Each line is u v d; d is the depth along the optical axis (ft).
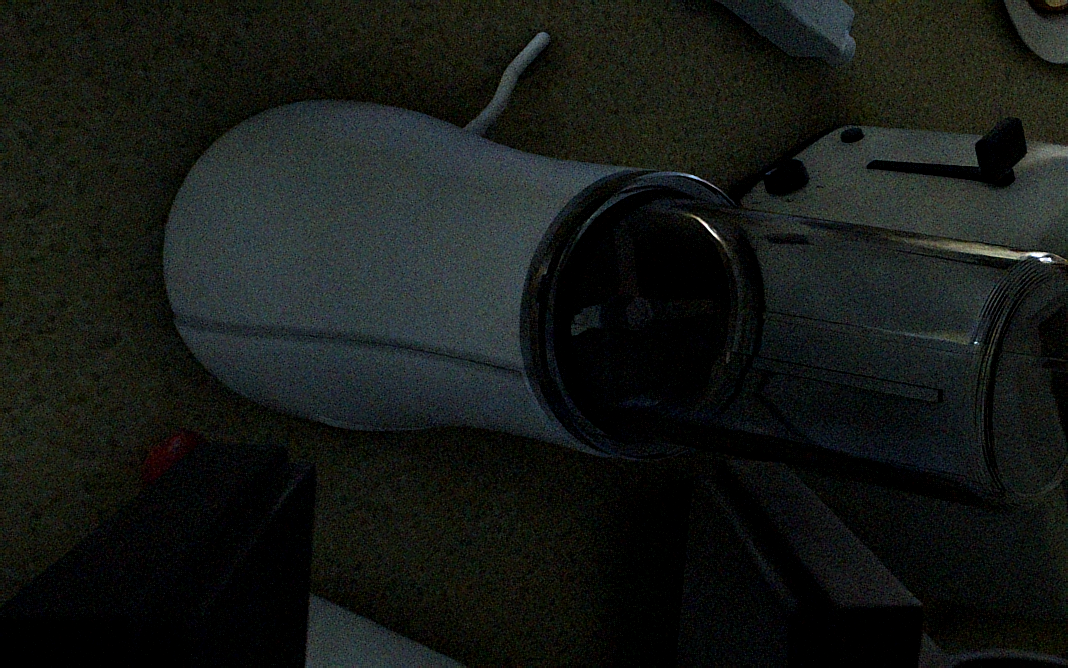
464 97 1.624
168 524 0.207
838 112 2.305
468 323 1.109
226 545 0.212
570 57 1.762
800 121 2.215
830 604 0.208
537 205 1.109
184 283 1.306
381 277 1.174
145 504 0.217
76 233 1.262
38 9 1.207
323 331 1.228
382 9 1.510
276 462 0.269
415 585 1.666
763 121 2.131
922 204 1.873
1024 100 2.899
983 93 2.738
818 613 0.214
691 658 0.301
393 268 1.166
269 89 1.408
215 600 0.188
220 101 1.364
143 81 1.295
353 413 1.328
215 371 1.364
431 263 1.140
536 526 1.830
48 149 1.231
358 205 1.213
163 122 1.317
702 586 0.293
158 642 0.173
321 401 1.315
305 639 0.287
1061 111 3.066
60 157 1.241
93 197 1.271
